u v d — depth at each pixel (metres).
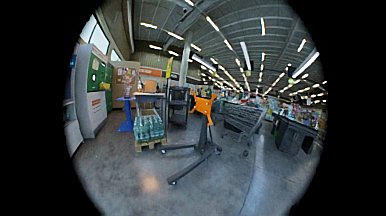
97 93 0.582
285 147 0.732
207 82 10.254
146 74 5.983
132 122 1.573
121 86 2.032
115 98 1.907
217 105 0.947
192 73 10.276
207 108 0.803
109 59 1.263
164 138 1.165
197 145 1.147
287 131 0.756
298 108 1.717
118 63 1.633
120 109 2.169
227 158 1.035
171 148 0.995
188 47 5.152
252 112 1.386
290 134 0.669
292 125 0.581
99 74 0.555
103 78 0.754
